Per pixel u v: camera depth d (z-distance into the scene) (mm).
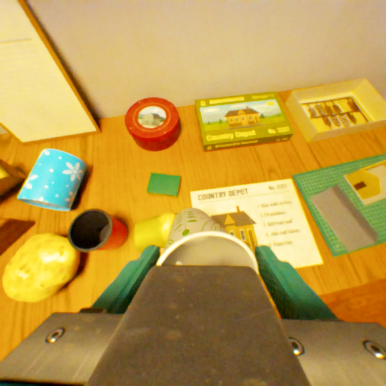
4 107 412
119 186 453
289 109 549
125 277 99
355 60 555
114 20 349
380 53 550
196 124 531
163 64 445
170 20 367
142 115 465
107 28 358
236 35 419
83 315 59
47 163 369
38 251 319
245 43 440
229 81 530
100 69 426
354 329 51
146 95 516
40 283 302
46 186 356
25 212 426
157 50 413
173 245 115
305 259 387
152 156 488
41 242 328
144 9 343
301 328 51
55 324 56
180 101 561
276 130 478
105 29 359
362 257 390
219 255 188
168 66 452
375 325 52
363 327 51
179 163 480
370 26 465
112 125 529
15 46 334
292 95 524
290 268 102
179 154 491
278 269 101
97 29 356
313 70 557
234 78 524
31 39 331
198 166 476
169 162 481
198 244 229
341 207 408
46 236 339
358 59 553
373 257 390
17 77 372
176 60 443
